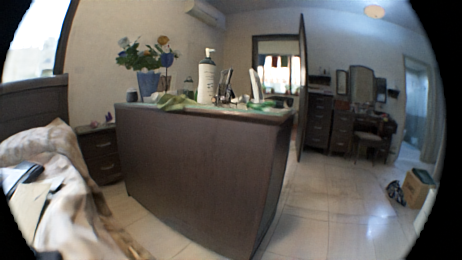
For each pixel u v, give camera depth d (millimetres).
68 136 678
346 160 1909
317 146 2275
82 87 1121
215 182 567
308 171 1694
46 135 501
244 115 470
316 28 2202
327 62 2257
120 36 1362
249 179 493
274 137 432
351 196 1040
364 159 1850
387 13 987
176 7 1941
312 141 2308
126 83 1604
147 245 664
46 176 354
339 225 745
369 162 1703
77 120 1123
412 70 2080
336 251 533
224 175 541
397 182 783
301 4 2112
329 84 2307
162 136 687
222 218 581
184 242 747
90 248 162
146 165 813
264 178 464
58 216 170
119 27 1307
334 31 2016
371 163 1654
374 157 1538
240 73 3214
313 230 778
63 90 835
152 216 935
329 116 2095
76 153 677
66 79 844
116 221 782
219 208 580
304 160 2043
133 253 567
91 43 1075
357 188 1139
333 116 2078
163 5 1730
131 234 714
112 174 1213
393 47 1301
